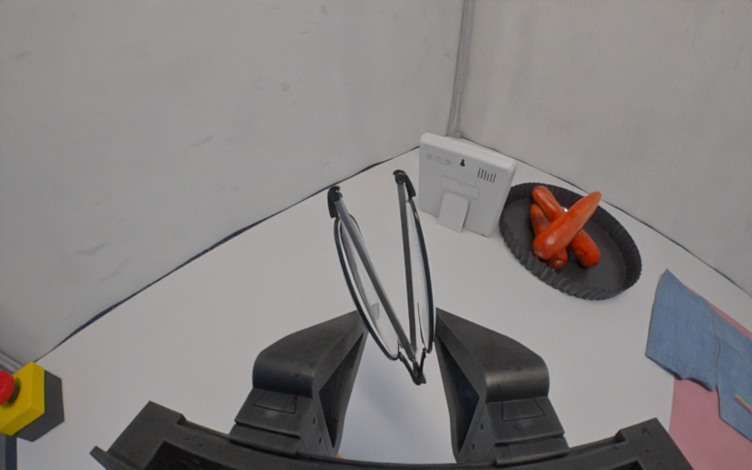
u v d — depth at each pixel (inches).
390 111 20.67
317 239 15.78
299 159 16.90
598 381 8.76
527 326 11.28
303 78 14.03
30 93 4.66
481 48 21.69
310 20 12.15
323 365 2.82
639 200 17.29
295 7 11.11
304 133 16.20
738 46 6.16
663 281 12.33
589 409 7.93
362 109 18.75
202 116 11.21
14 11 2.79
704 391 6.79
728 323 9.07
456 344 3.44
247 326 11.29
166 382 8.76
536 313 11.79
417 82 21.09
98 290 10.31
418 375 4.72
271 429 2.10
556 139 20.94
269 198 16.74
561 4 14.33
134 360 9.20
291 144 15.82
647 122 14.14
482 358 2.68
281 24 11.16
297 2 11.00
